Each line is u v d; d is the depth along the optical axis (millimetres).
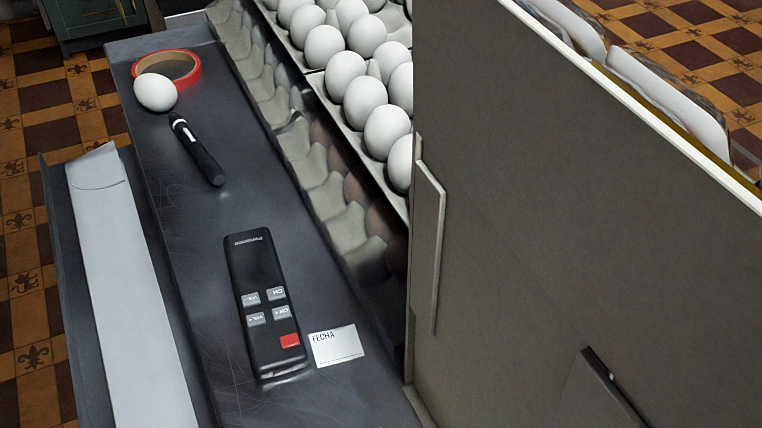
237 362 550
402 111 597
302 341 548
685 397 208
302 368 546
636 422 234
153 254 807
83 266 793
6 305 2033
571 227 237
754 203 158
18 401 1805
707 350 191
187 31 927
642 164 190
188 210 676
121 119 2696
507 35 233
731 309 176
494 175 280
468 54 265
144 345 706
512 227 281
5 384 1841
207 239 648
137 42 906
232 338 567
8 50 3066
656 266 199
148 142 754
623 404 239
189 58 866
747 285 168
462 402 433
